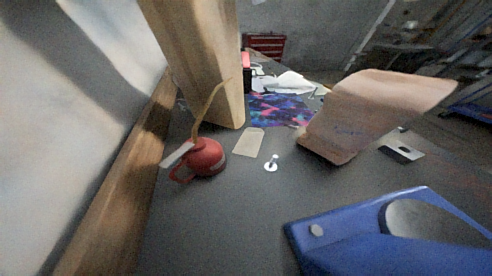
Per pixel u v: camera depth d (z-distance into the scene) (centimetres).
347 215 18.3
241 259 17.4
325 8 237.1
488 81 168.8
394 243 11.5
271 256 17.7
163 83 43.0
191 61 22.5
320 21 252.7
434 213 17.5
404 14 135.8
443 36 126.3
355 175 27.2
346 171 27.9
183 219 20.7
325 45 294.9
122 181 17.8
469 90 182.8
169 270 16.5
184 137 35.0
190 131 36.9
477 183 26.3
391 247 11.0
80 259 11.6
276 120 41.3
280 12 227.7
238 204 22.6
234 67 26.6
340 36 285.5
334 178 26.6
